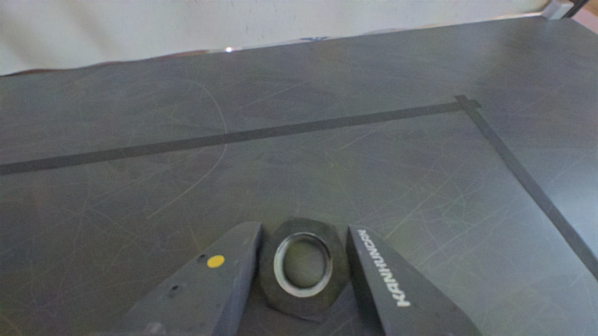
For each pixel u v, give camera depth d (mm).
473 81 220
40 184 164
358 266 100
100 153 178
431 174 166
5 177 167
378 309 72
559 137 183
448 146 179
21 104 208
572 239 140
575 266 132
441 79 222
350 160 173
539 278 129
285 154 176
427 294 79
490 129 187
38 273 133
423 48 250
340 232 144
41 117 199
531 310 121
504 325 118
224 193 159
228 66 235
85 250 139
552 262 134
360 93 212
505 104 203
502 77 223
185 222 148
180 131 189
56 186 163
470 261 134
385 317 70
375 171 167
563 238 141
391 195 157
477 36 262
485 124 190
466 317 71
